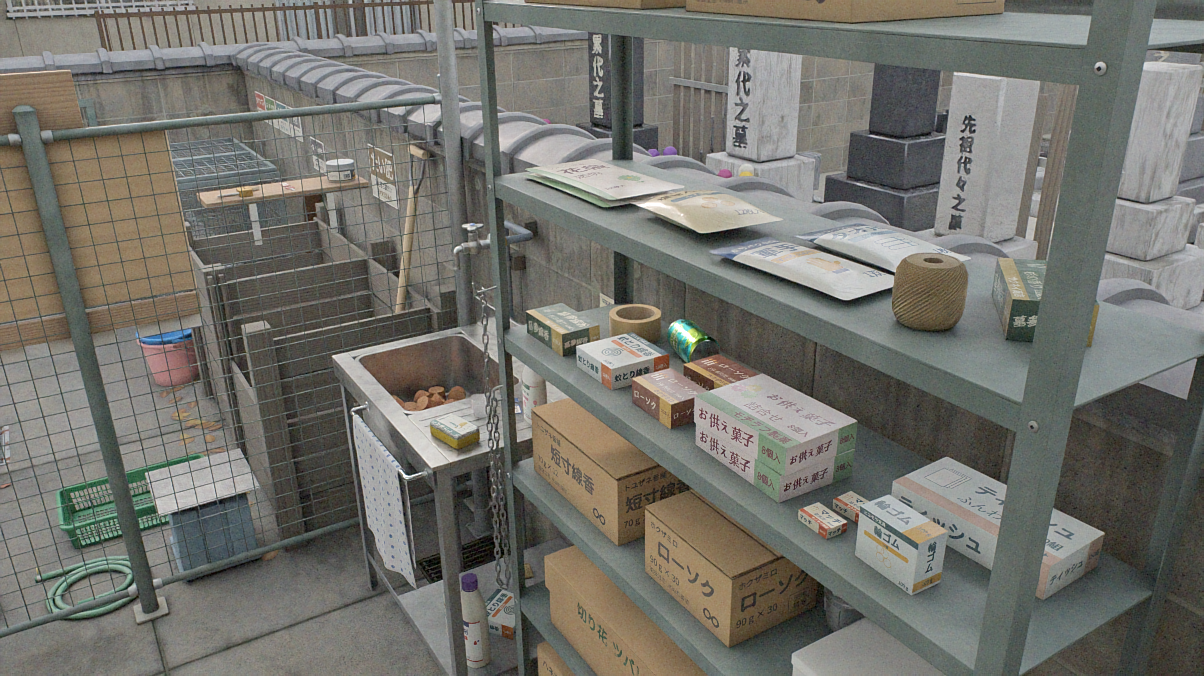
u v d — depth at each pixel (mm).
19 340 2414
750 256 1235
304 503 3128
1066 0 1085
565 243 2454
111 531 3164
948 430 1479
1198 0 965
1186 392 1082
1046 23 947
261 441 3201
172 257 2547
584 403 1635
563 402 1972
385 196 3644
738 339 1898
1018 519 891
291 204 5093
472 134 2656
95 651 2661
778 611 1521
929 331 1025
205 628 2746
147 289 2540
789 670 1435
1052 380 827
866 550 1154
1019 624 935
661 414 1511
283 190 2660
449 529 2107
